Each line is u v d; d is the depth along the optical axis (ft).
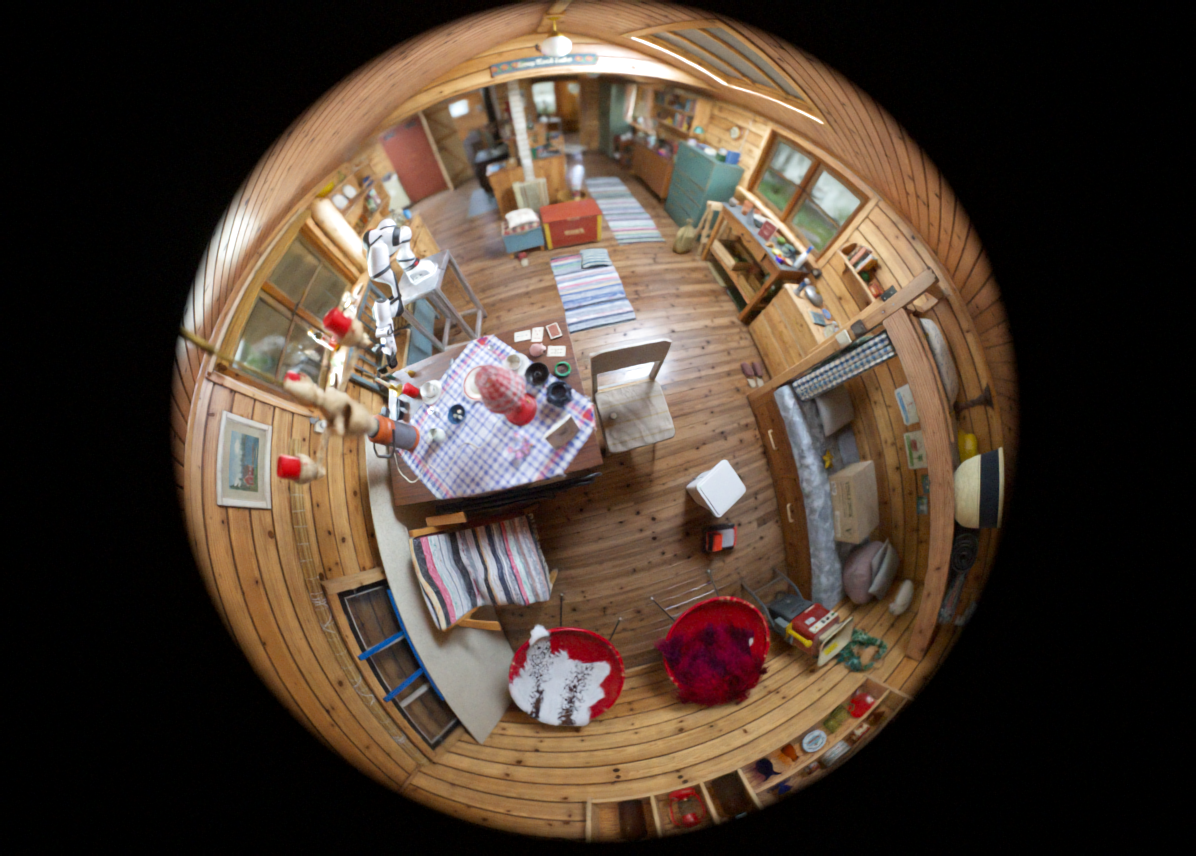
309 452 2.508
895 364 2.719
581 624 4.827
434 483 3.339
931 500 1.156
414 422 3.576
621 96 5.623
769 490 5.609
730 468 4.584
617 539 5.398
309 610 1.254
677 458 5.856
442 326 6.841
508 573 3.606
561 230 6.792
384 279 2.525
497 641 4.286
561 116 11.284
